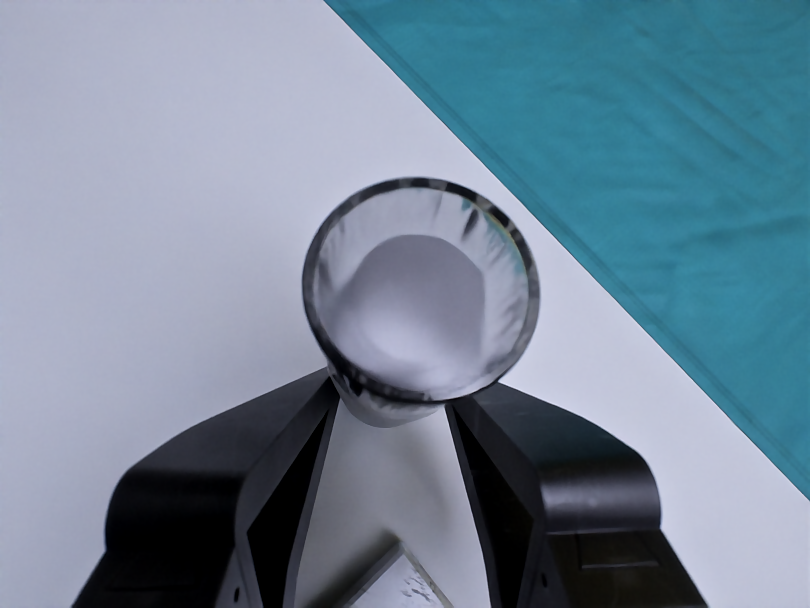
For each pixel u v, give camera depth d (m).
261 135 0.220
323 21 0.247
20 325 0.181
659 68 0.264
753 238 0.235
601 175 0.236
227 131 0.219
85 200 0.200
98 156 0.207
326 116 0.228
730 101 0.263
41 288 0.186
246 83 0.228
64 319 0.184
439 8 0.258
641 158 0.242
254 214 0.207
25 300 0.184
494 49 0.254
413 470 0.182
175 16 0.236
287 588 0.093
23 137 0.206
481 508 0.104
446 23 0.256
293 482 0.108
